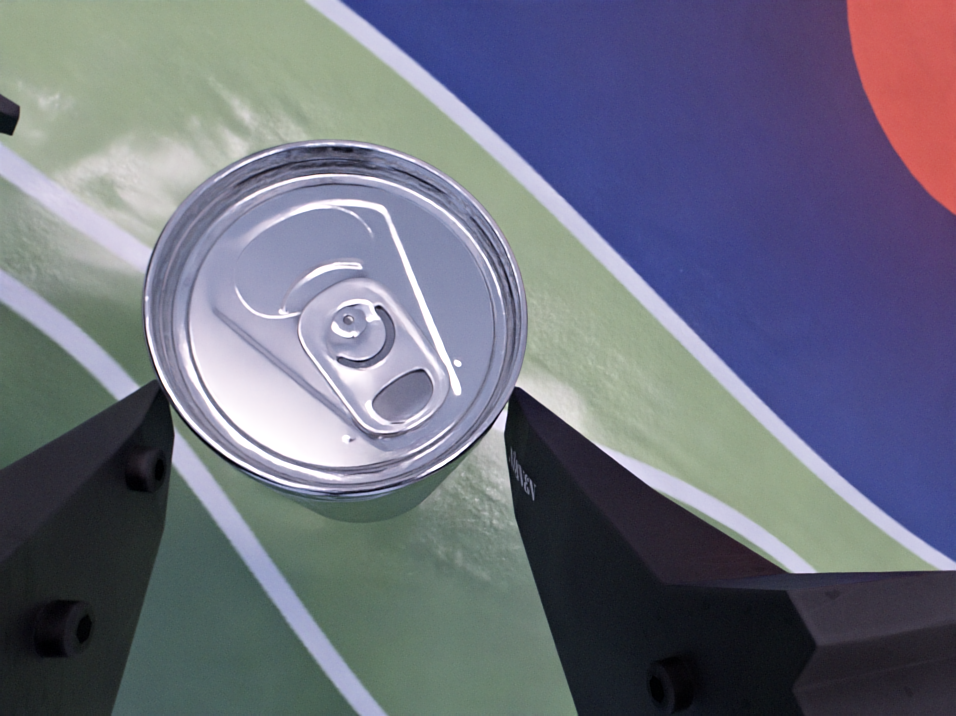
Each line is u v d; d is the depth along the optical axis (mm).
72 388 231
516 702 308
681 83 319
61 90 225
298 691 270
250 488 258
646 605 85
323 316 101
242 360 97
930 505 399
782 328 351
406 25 268
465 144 282
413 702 289
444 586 292
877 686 66
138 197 235
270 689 265
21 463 74
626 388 320
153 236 238
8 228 221
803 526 364
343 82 260
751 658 69
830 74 353
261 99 249
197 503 250
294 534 266
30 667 66
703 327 333
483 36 281
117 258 234
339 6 257
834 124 356
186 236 94
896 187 375
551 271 302
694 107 323
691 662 78
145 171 236
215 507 253
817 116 351
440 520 290
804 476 362
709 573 85
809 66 347
